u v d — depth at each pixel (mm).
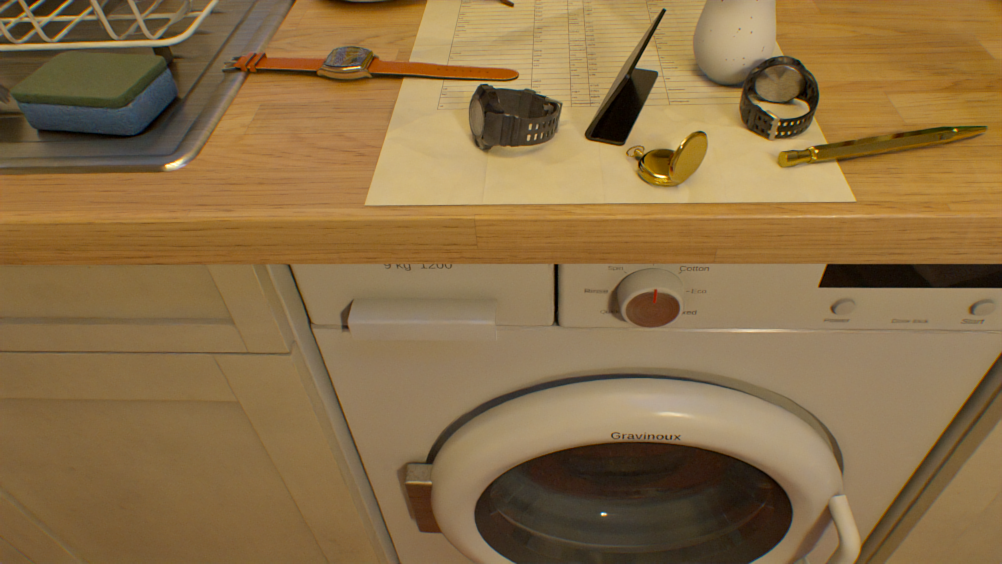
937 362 592
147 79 508
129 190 454
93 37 636
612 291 547
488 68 537
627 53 548
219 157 476
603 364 620
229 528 857
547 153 456
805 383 623
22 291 559
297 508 807
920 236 404
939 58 517
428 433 718
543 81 523
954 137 435
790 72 459
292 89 538
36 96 495
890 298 535
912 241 407
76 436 718
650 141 459
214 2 616
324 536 839
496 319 579
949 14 567
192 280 538
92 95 488
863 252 416
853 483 740
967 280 516
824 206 404
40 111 505
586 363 620
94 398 651
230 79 547
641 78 512
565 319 574
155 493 800
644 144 457
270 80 551
